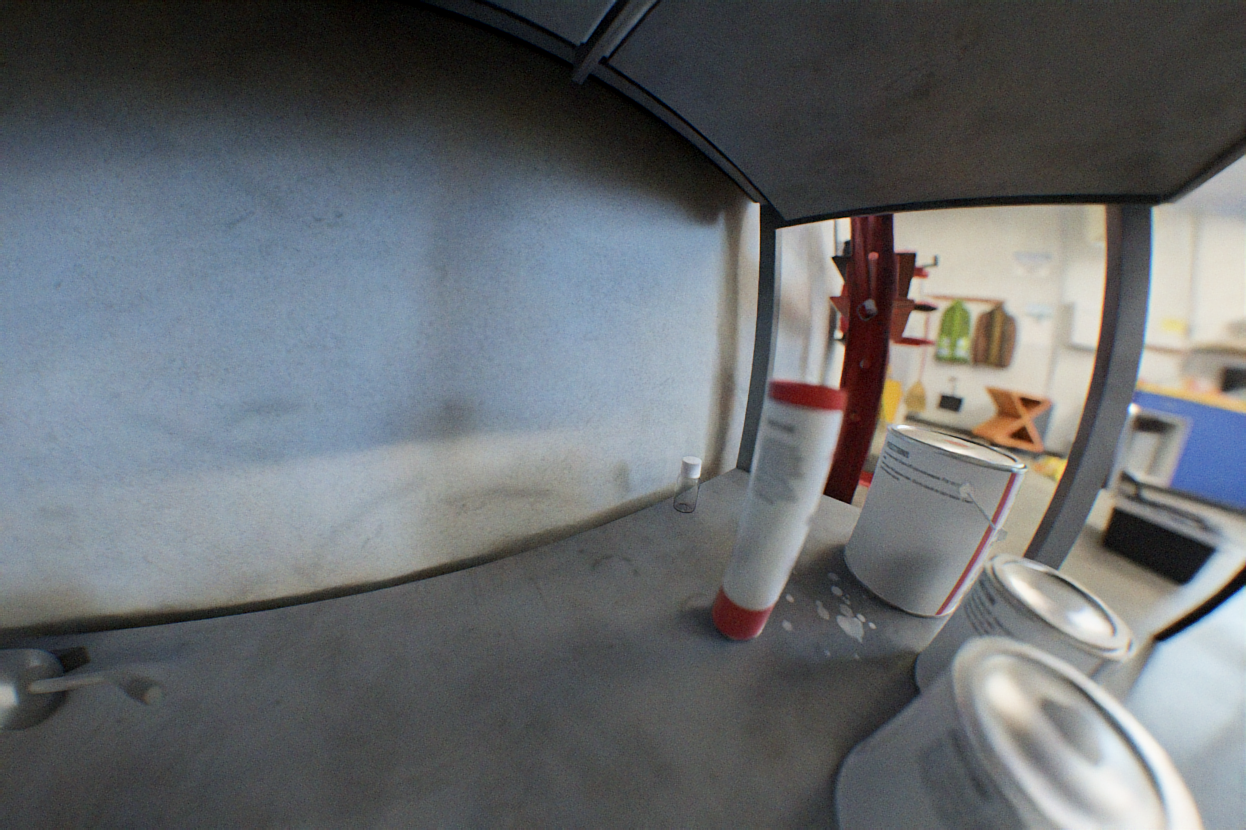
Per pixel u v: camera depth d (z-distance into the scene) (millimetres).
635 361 411
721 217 464
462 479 291
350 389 199
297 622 129
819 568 267
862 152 184
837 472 550
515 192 247
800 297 808
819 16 70
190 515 98
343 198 149
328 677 103
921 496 178
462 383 270
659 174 353
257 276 120
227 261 98
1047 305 931
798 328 836
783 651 172
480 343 273
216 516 117
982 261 1391
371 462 223
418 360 236
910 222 1925
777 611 217
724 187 452
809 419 142
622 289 367
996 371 1469
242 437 134
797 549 165
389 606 184
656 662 176
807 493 151
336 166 134
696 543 336
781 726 112
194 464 102
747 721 121
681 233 409
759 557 172
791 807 62
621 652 185
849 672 137
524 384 315
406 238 198
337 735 72
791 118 176
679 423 510
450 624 187
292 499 171
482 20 113
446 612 198
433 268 223
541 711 130
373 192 164
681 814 70
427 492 267
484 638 181
